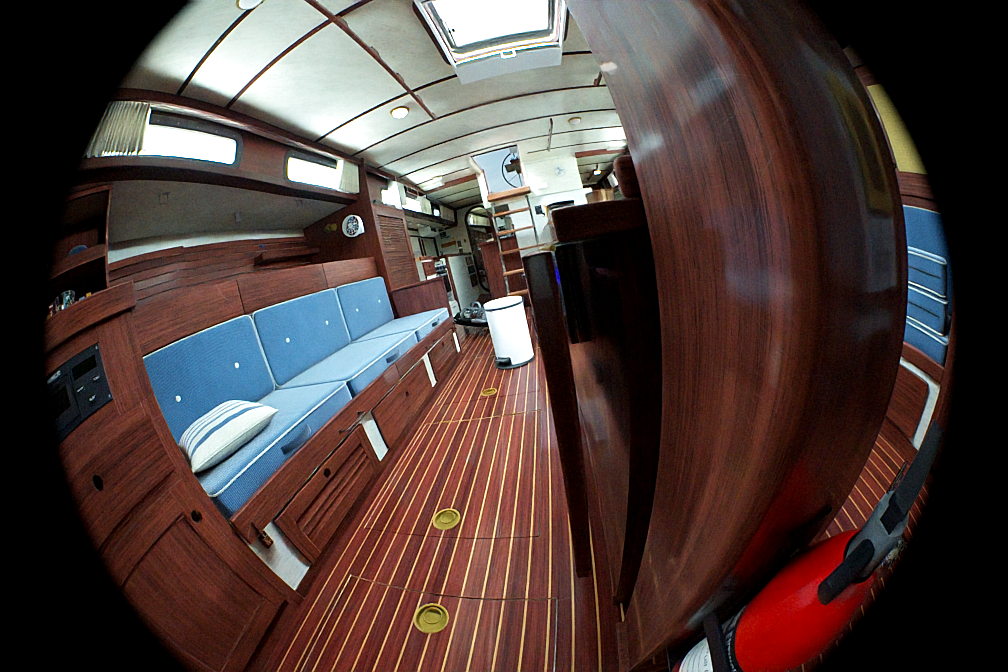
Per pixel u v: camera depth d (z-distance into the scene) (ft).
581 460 0.798
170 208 2.204
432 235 15.907
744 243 0.218
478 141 8.043
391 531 2.505
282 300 4.185
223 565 0.925
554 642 1.174
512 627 1.362
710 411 0.355
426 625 1.449
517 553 2.068
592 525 2.168
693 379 0.411
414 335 5.434
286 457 2.099
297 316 4.312
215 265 4.216
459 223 17.395
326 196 5.851
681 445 0.479
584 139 9.192
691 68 0.165
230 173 2.772
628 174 0.502
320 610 1.423
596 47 0.345
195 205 2.764
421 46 2.940
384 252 7.848
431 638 1.298
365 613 1.488
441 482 3.221
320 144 4.945
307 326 4.535
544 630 1.291
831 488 0.184
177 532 0.677
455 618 1.487
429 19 2.206
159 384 1.572
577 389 3.965
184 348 2.043
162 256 2.626
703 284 0.332
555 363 0.716
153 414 0.856
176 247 2.981
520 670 0.983
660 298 0.511
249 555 1.244
